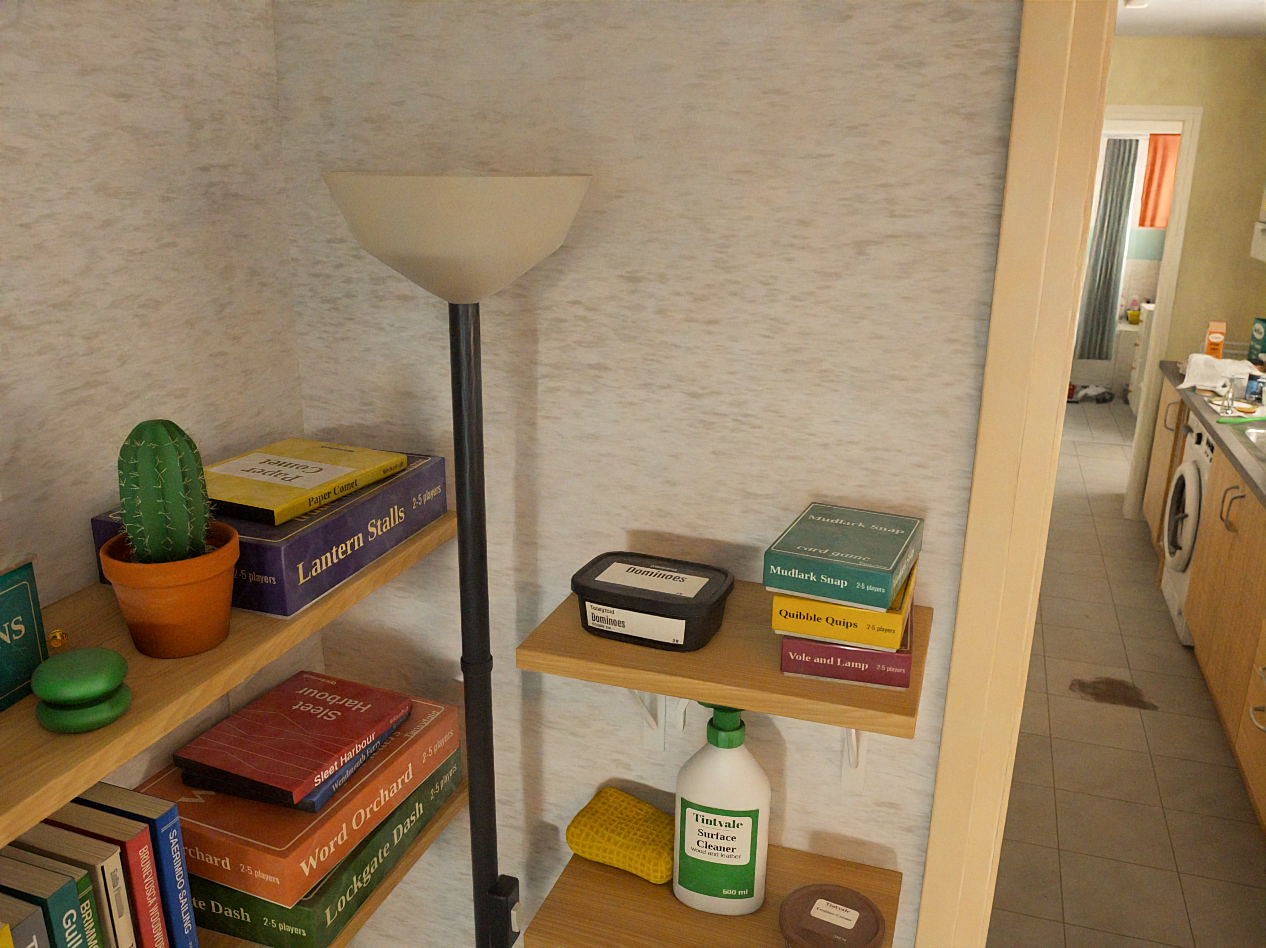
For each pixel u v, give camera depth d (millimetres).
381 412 1032
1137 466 5343
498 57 891
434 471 954
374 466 889
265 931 839
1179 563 4014
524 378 970
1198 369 4292
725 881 909
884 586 728
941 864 949
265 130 960
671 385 924
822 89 812
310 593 784
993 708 898
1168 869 2716
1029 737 3348
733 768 884
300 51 951
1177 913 2553
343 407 1046
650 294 906
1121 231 7830
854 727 738
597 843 973
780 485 916
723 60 831
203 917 857
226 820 844
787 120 828
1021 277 786
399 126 940
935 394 850
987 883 947
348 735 919
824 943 839
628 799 1019
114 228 806
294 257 1015
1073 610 4303
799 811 1003
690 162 863
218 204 913
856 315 853
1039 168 761
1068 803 3001
